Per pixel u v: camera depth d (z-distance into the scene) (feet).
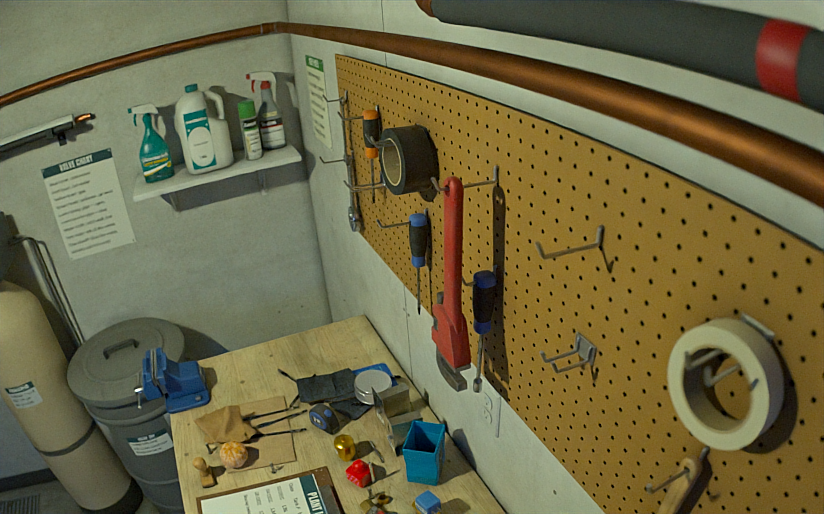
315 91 5.093
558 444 2.407
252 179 6.243
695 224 1.355
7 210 4.961
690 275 1.422
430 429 3.753
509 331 2.587
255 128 5.420
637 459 1.852
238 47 5.405
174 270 6.330
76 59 4.619
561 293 2.087
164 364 4.348
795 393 1.124
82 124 4.999
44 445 5.254
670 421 1.637
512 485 3.242
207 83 5.455
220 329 7.000
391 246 3.929
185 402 4.439
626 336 1.771
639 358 1.730
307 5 4.607
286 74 5.800
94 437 5.818
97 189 5.419
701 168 1.359
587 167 1.728
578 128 1.818
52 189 5.145
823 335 1.016
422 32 2.683
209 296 6.708
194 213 6.117
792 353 1.119
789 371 1.136
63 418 5.309
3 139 4.394
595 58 1.613
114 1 4.507
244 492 3.629
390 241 3.919
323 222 6.364
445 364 2.755
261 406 4.441
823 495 1.041
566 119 1.864
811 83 0.749
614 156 1.589
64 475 5.574
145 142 5.057
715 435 1.283
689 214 1.366
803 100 0.804
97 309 6.069
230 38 5.140
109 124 5.154
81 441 5.571
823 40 0.705
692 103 1.131
